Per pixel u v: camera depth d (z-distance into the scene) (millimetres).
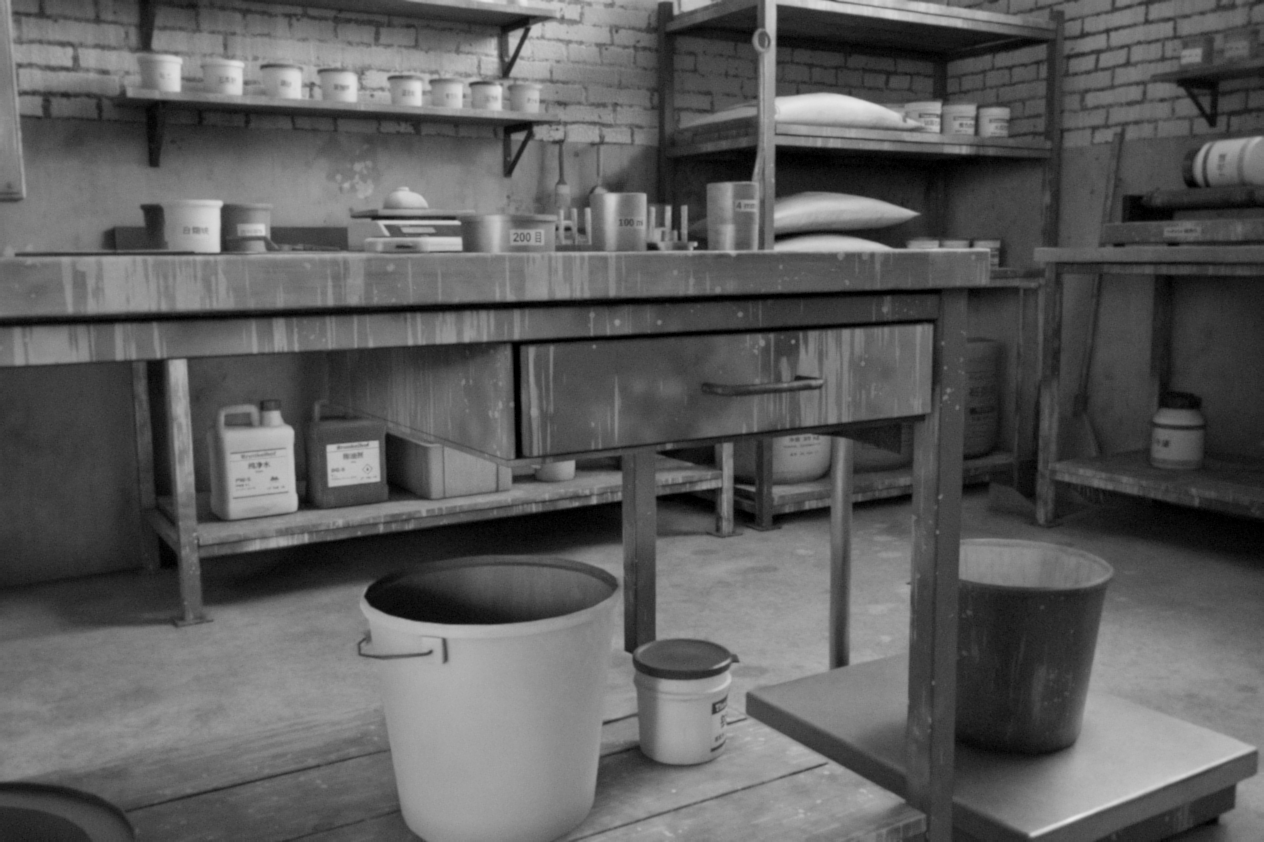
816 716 1871
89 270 799
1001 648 1689
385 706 1295
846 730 1815
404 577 1403
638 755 1495
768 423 1147
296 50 3328
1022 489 4023
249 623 2760
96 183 3097
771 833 1292
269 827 1315
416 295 923
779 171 4260
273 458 2957
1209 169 3307
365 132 3458
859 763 1748
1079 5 4094
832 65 4336
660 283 1040
